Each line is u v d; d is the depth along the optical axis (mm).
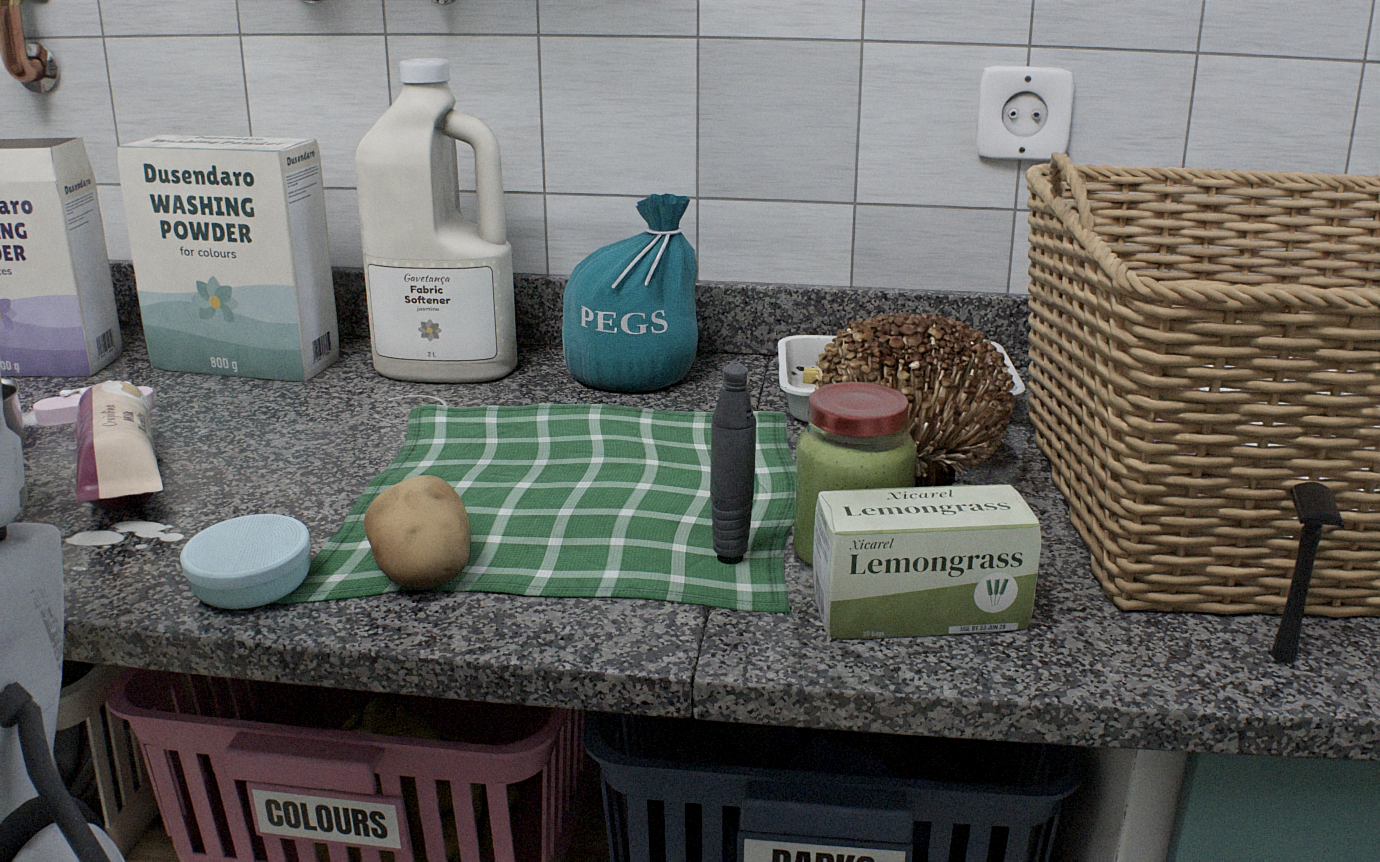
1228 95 1074
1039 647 718
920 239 1155
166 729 854
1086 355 781
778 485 920
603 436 1004
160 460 953
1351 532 716
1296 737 657
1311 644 719
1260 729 658
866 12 1085
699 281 1187
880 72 1103
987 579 717
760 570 799
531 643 718
